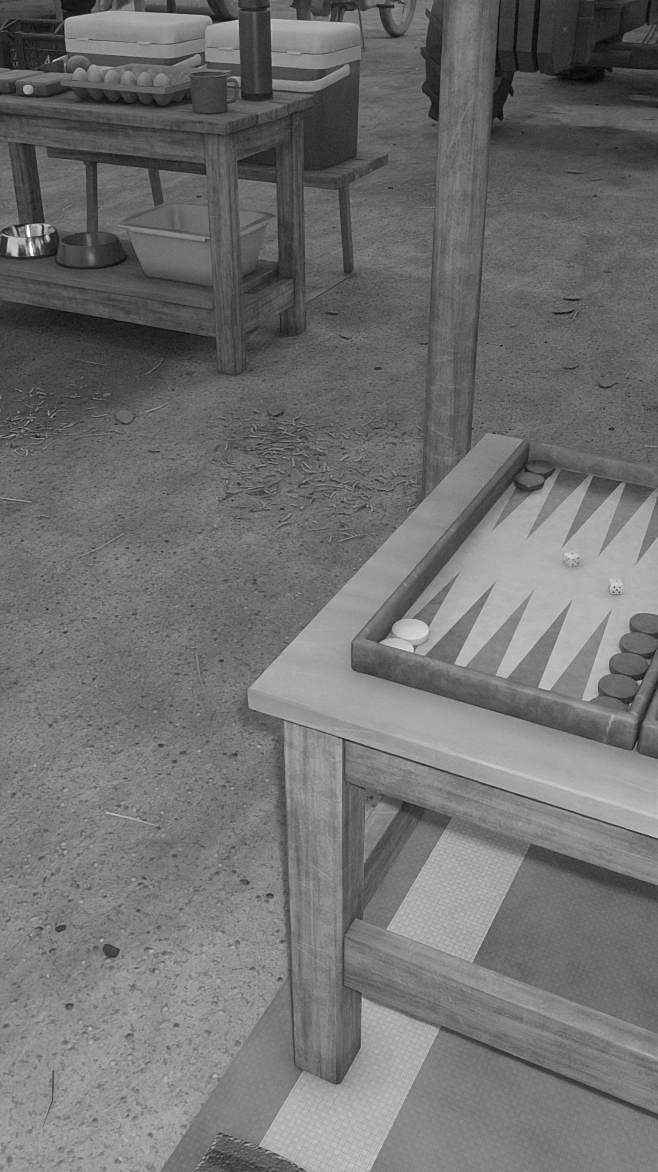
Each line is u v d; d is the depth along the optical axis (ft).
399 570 3.541
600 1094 3.829
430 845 4.814
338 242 12.731
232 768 5.242
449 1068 3.914
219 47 10.010
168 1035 4.038
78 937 4.407
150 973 4.263
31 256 10.128
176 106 8.813
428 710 2.948
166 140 8.627
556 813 2.868
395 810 3.955
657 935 4.403
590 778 2.725
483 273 11.741
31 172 10.702
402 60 25.269
